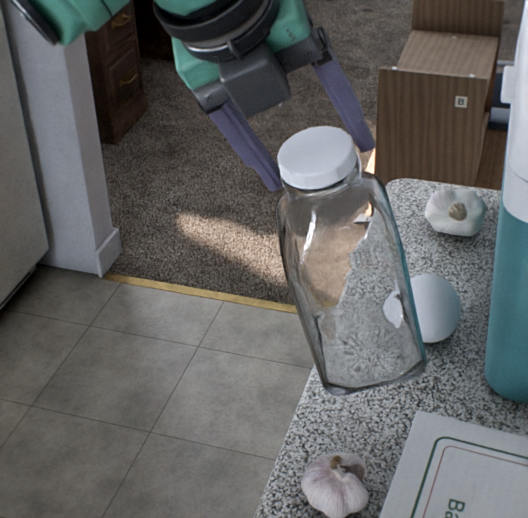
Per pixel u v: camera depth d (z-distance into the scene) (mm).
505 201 755
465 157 2448
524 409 848
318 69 570
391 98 2411
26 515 1883
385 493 771
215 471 1969
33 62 2220
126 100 3244
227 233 2728
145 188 2949
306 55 545
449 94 2359
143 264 2607
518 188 730
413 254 1054
